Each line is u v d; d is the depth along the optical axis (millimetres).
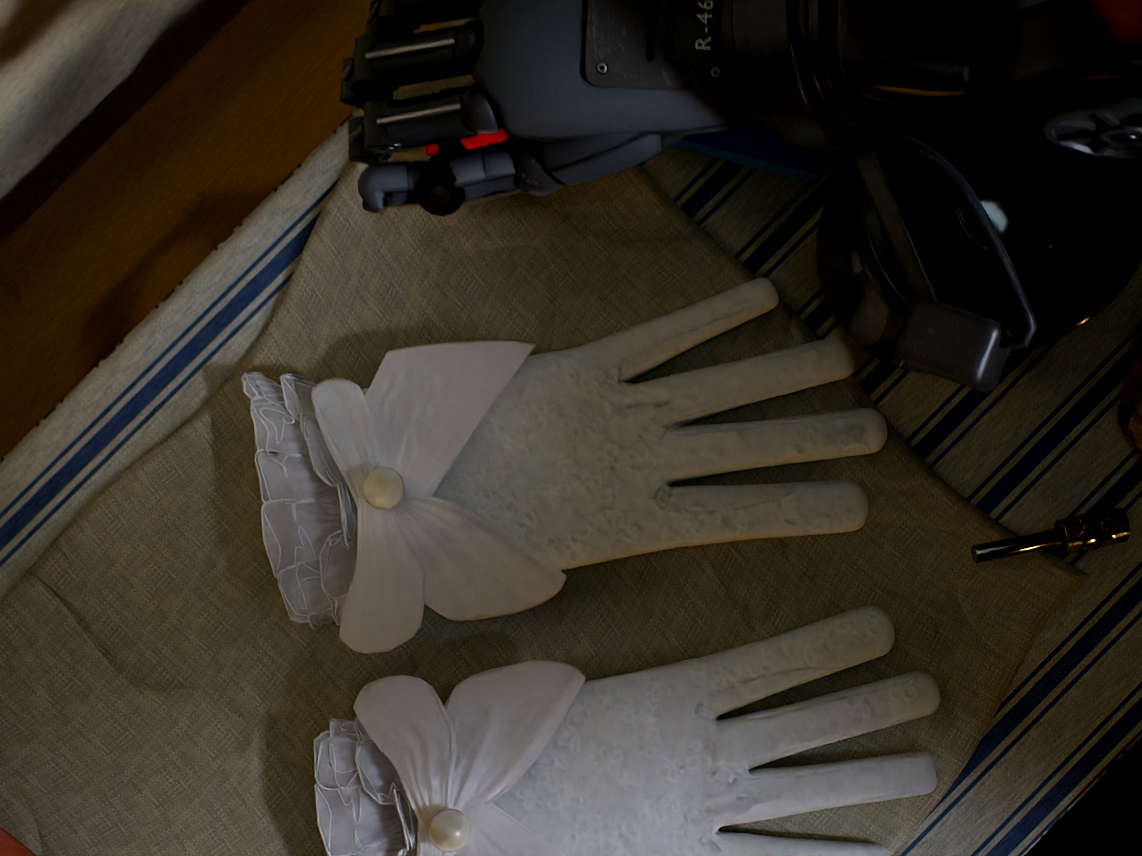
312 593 824
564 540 824
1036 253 696
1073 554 843
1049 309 695
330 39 1159
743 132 818
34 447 842
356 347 843
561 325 844
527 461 825
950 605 840
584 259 845
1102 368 845
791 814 829
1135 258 696
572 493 826
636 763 823
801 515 831
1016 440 844
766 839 827
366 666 838
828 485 833
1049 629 841
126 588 839
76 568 838
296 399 825
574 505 825
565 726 822
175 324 844
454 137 663
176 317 844
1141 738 1692
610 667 839
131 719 837
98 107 944
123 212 1107
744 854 825
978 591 840
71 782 836
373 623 813
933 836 838
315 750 821
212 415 841
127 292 1246
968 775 839
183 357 843
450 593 817
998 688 839
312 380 842
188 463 840
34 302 1108
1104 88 549
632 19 633
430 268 844
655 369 842
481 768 815
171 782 836
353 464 817
